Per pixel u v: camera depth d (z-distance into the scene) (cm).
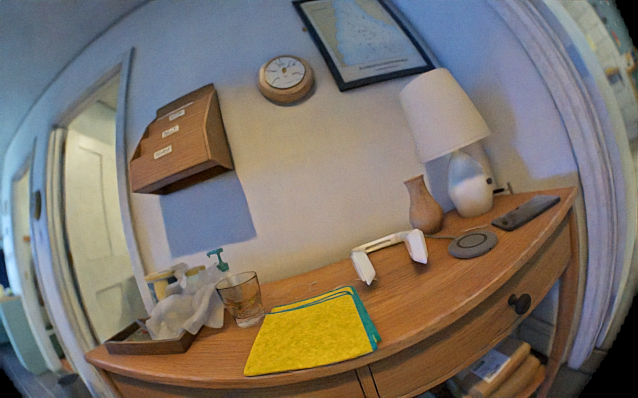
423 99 39.8
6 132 67.1
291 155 58.8
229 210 56.7
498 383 16.9
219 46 68.5
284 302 35.0
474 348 15.3
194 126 51.0
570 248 15.7
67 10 49.0
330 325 21.9
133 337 24.0
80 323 52.7
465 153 39.4
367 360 15.2
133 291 106.4
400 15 68.6
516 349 21.1
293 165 58.2
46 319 74.2
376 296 26.4
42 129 72.4
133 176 44.4
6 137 70.1
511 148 44.2
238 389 16.2
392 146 57.9
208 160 44.4
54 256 56.2
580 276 17.5
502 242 21.3
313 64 64.4
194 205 57.4
